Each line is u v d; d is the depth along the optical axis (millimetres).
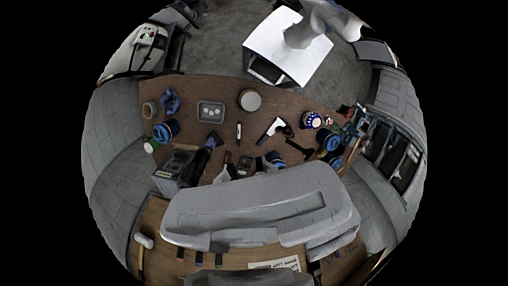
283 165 498
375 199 806
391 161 678
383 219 469
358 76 887
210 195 96
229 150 554
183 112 404
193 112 413
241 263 307
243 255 344
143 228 255
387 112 687
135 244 149
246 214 75
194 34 560
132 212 286
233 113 441
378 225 428
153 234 266
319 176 84
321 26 133
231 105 419
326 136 459
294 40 289
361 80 917
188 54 720
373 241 296
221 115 436
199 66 847
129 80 400
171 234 53
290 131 516
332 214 53
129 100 537
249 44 342
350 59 738
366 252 222
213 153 555
